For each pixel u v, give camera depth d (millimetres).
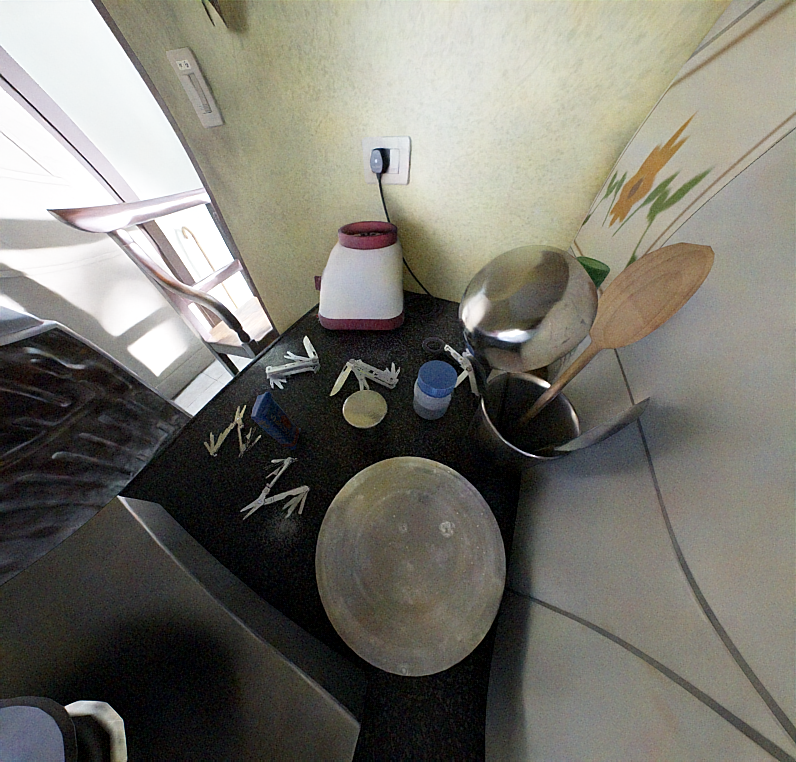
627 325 147
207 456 328
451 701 170
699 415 101
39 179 727
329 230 591
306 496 287
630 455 137
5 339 458
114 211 679
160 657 140
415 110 329
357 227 438
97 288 891
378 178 425
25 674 143
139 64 450
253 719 124
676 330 128
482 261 492
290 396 402
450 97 301
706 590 81
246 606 177
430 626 156
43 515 533
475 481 305
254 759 117
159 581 167
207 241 1404
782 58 144
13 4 762
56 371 527
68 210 610
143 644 144
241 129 454
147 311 1110
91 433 602
